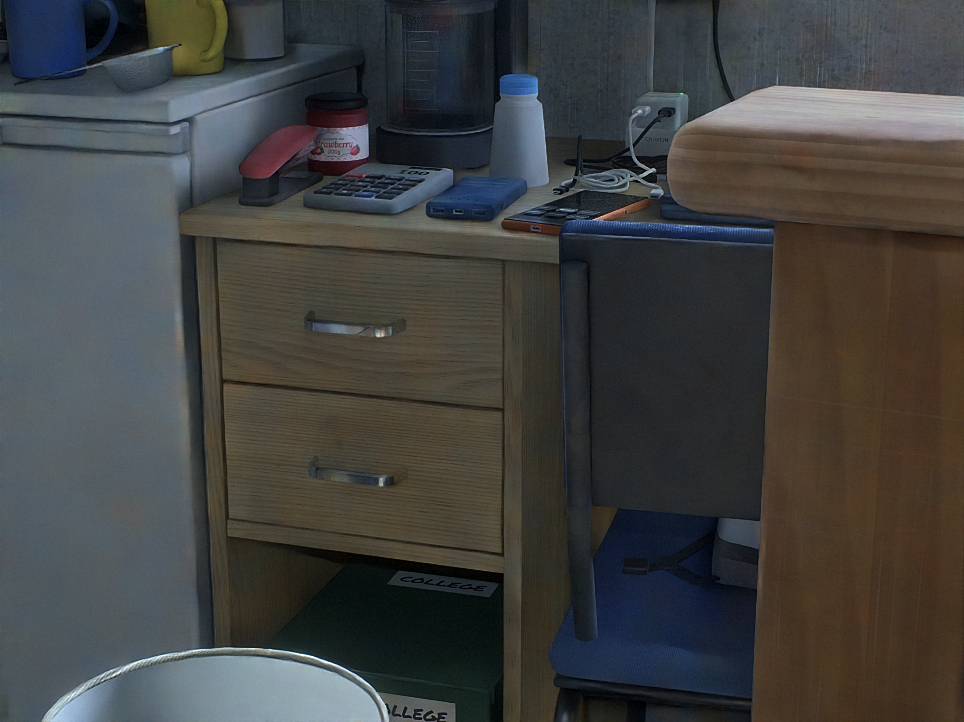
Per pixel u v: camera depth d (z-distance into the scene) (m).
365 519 1.733
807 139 0.527
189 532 1.814
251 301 1.708
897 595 0.578
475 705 1.752
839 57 1.984
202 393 1.823
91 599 1.875
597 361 1.304
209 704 0.779
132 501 1.824
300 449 1.736
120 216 1.737
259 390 1.732
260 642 1.891
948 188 0.510
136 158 1.716
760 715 0.610
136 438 1.801
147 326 1.761
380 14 2.145
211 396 1.750
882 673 0.588
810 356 0.569
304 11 2.176
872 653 0.587
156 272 1.741
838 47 1.981
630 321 1.283
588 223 1.277
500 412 1.656
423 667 1.790
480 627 1.880
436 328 1.653
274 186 1.716
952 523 0.564
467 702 1.754
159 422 1.787
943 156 0.511
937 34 1.943
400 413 1.689
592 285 1.279
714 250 1.244
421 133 1.860
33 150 1.753
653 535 1.595
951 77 1.950
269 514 1.768
